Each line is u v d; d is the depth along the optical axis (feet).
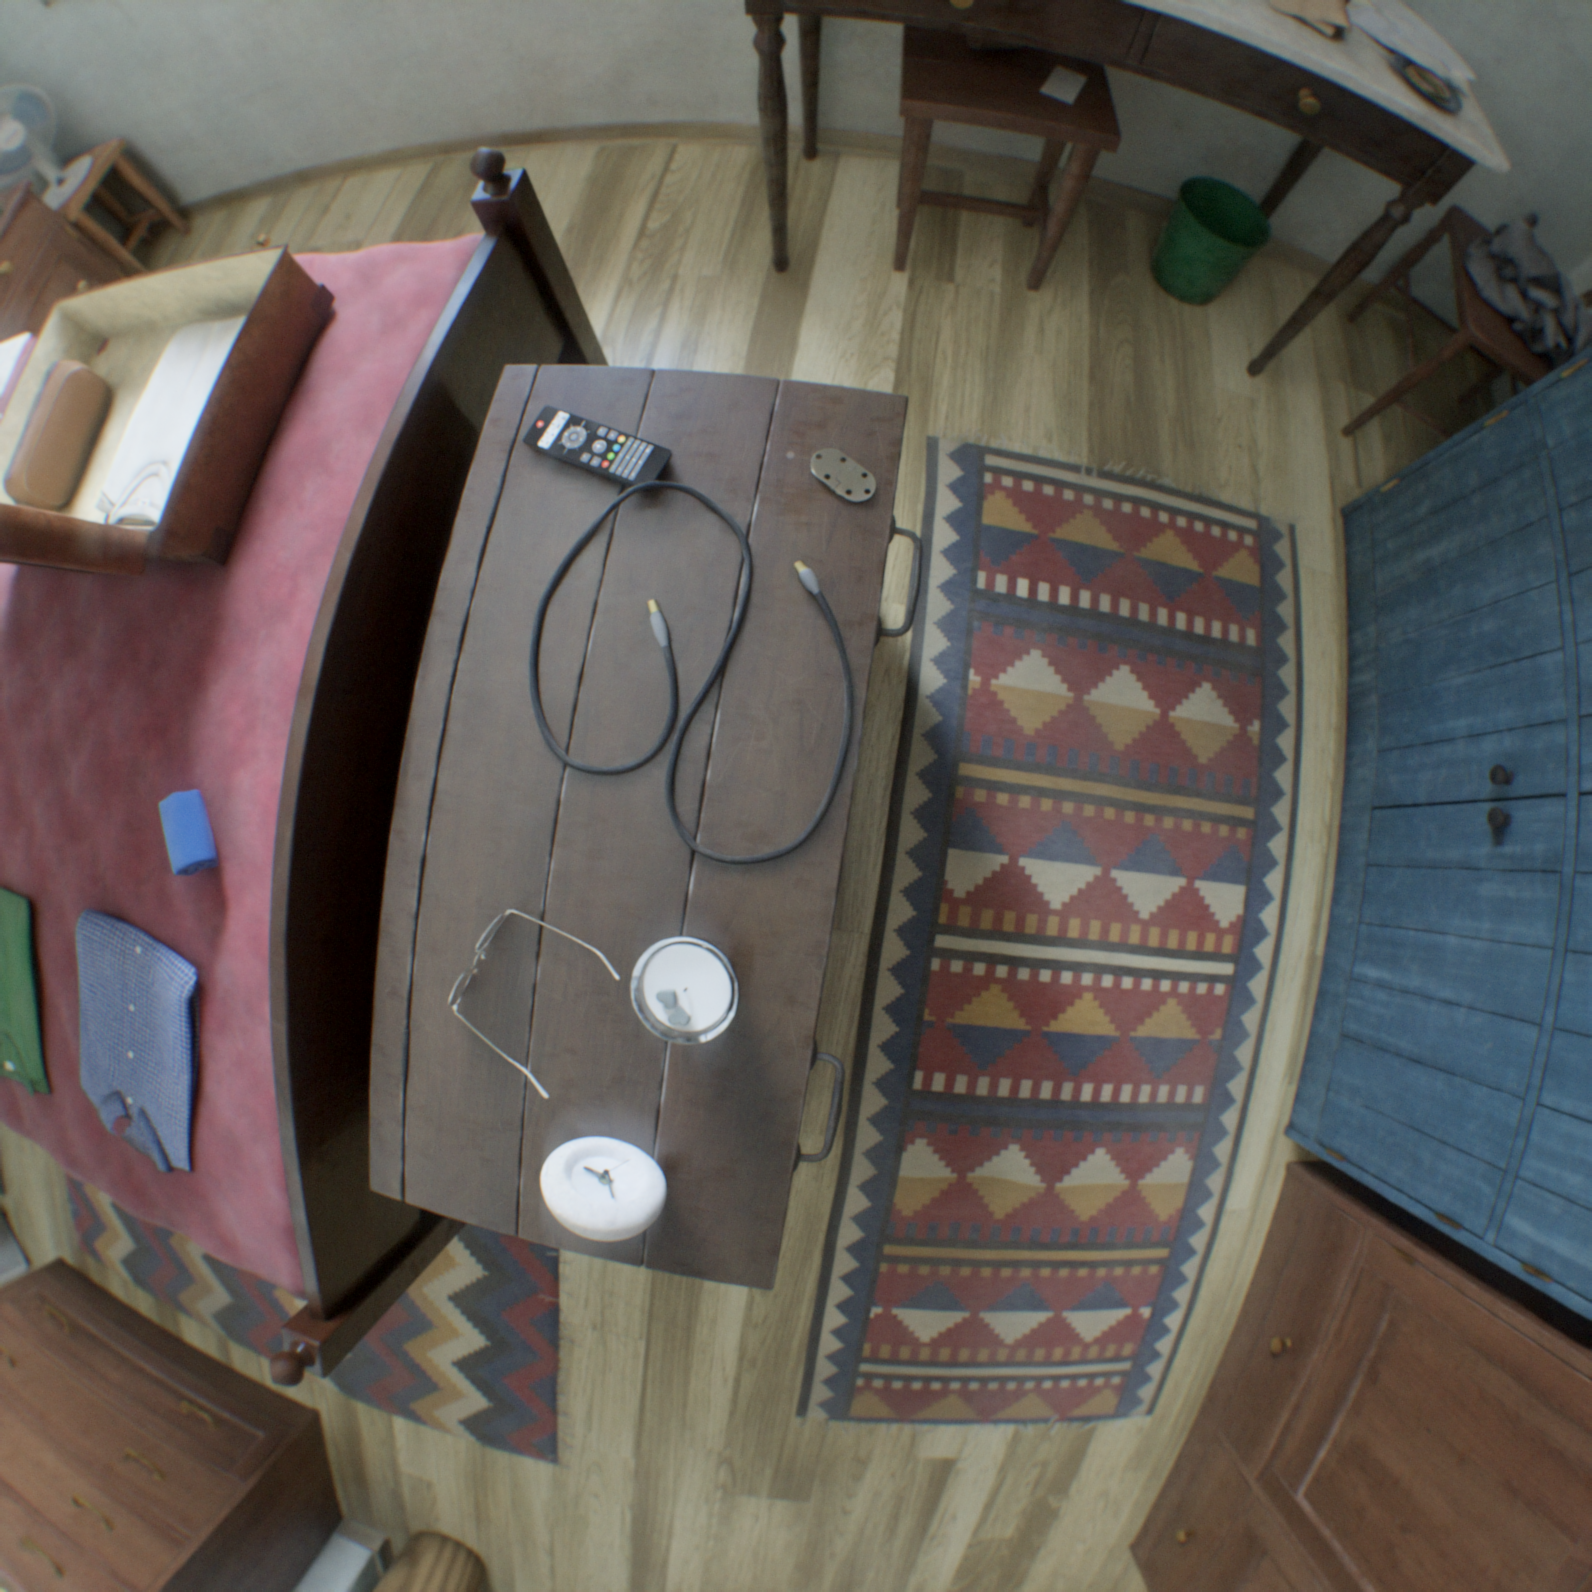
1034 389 4.078
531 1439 3.671
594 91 3.707
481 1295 3.740
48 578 2.260
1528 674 2.434
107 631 2.222
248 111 3.239
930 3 1.998
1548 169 2.166
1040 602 3.980
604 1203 1.869
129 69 2.324
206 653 2.233
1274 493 4.051
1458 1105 2.483
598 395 2.303
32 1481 1.606
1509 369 2.673
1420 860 3.125
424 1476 3.643
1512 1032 2.268
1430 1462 1.776
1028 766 3.929
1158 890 3.891
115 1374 2.916
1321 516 4.045
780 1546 3.634
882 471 2.286
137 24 1.959
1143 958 3.872
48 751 2.207
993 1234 3.777
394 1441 3.662
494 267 2.254
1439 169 1.898
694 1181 2.158
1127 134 3.536
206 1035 2.141
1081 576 3.988
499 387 2.307
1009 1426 3.706
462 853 2.215
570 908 2.206
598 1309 3.760
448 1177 2.152
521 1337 3.726
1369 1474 2.075
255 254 1.922
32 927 2.189
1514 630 2.525
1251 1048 3.837
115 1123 2.104
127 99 2.601
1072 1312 3.743
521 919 2.204
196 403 2.138
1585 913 1.982
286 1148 1.935
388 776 2.415
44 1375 2.451
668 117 3.992
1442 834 2.978
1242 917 3.878
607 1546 3.621
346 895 2.220
